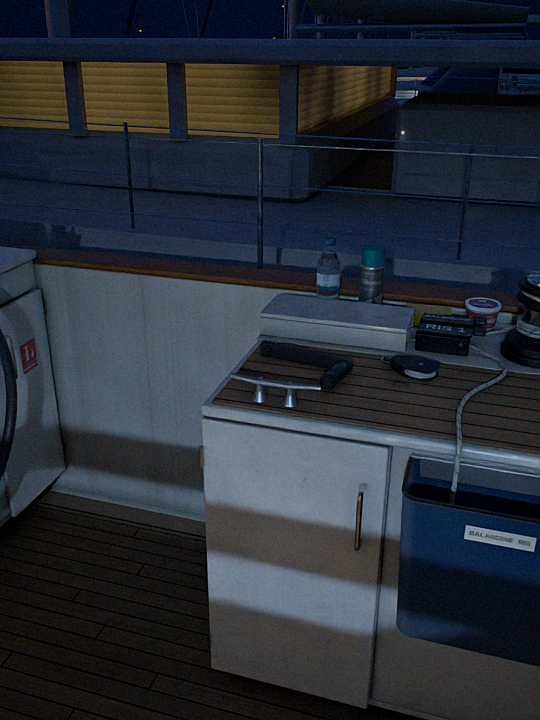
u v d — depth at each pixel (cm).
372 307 188.5
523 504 138.6
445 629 139.8
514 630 134.8
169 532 246.8
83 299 235.2
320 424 144.9
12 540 242.5
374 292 193.5
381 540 151.9
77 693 186.1
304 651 170.6
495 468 137.6
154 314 229.2
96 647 200.2
